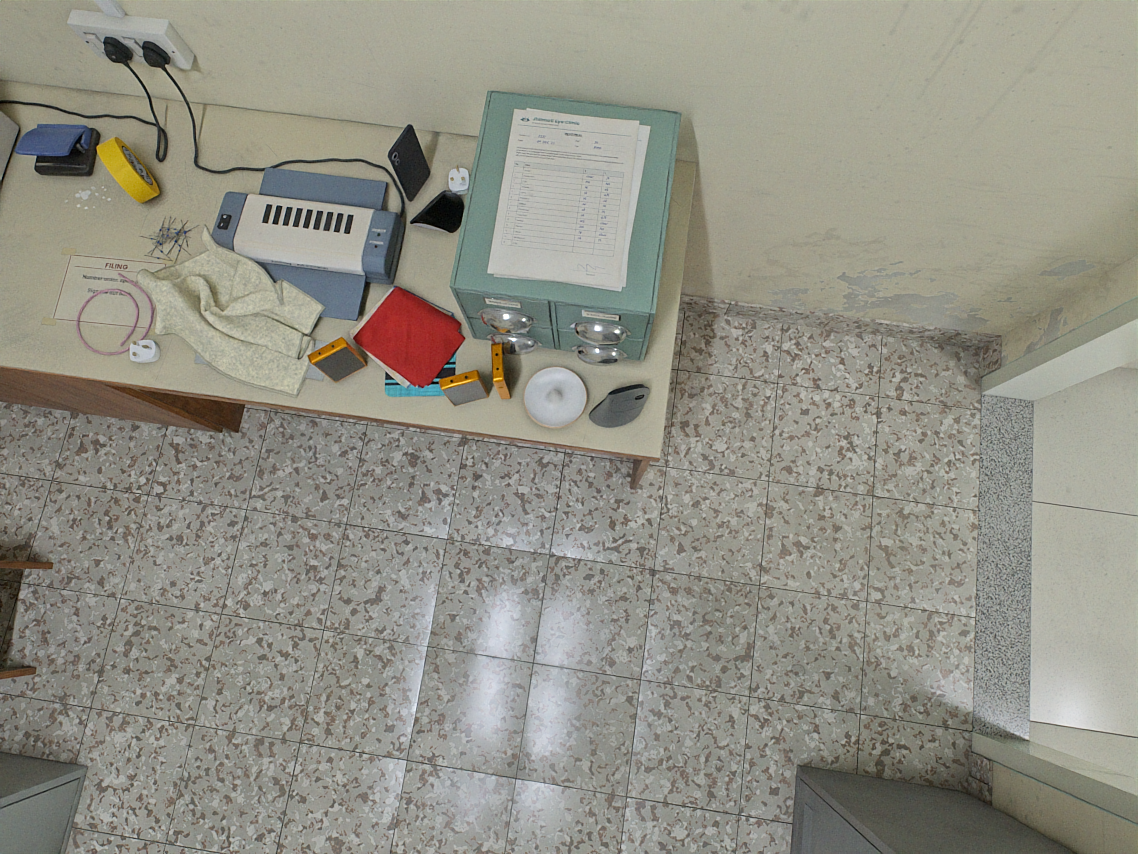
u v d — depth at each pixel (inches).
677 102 50.25
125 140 58.08
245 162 57.42
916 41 42.02
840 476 80.98
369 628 78.48
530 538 80.21
